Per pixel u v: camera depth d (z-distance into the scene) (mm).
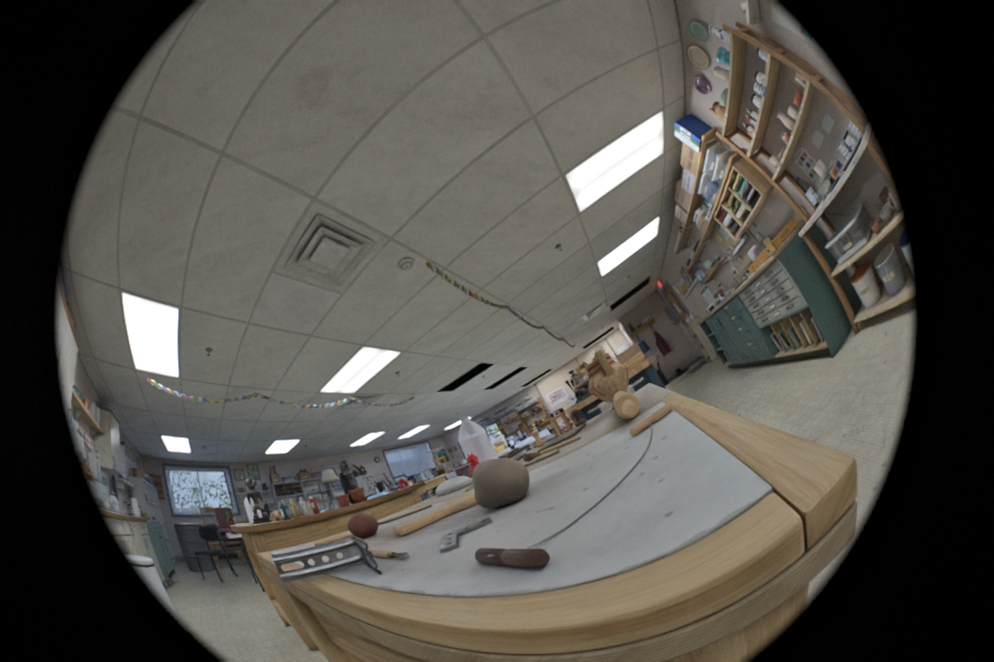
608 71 1100
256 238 1127
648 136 1715
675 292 5086
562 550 116
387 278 1986
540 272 2963
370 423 5107
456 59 866
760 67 442
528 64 986
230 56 317
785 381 1131
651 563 64
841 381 467
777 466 54
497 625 63
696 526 66
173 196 582
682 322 5682
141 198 410
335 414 3863
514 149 1483
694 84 1122
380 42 657
